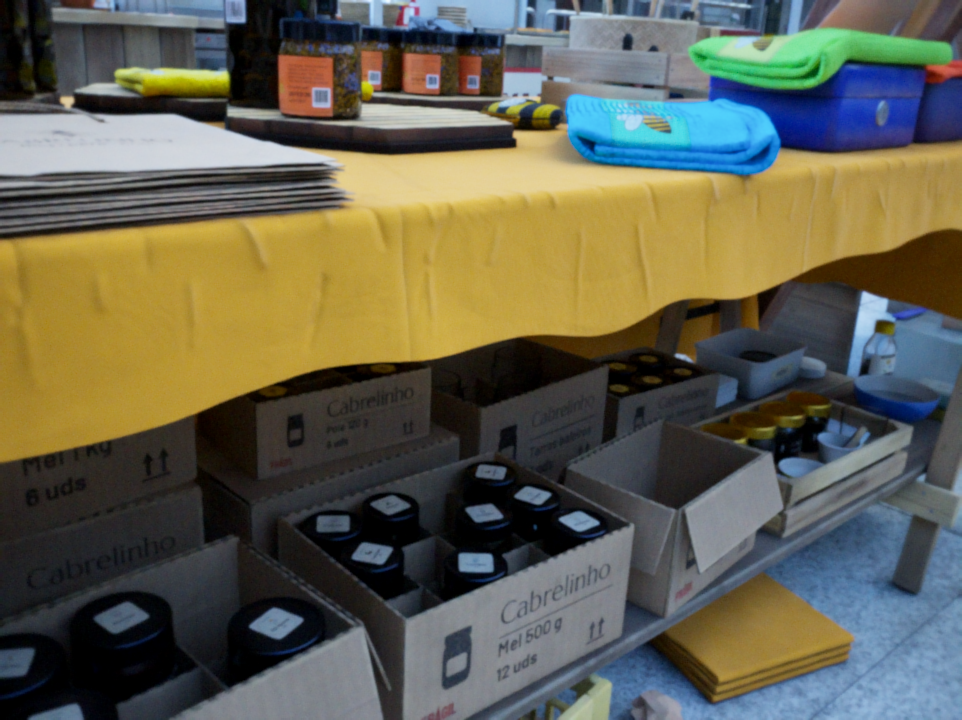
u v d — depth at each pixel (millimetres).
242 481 1064
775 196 785
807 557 1682
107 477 934
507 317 602
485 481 1112
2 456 413
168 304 444
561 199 610
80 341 421
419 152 767
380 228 517
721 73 965
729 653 1326
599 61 1200
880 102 976
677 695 1304
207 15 5121
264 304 480
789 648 1343
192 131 595
